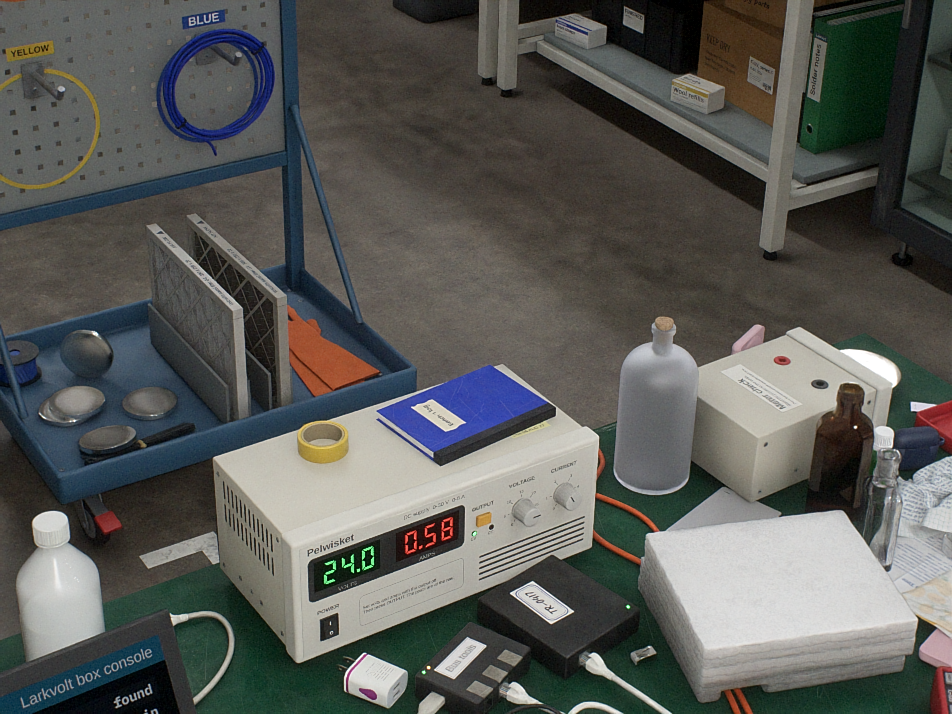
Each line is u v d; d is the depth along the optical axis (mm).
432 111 4713
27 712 1291
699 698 1604
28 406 3166
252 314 3159
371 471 1660
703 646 1550
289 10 3263
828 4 4064
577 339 3669
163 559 2989
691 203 4251
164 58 3177
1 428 3331
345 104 4742
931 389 2092
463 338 3663
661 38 4524
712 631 1567
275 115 3360
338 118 4658
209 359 3175
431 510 1630
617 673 1639
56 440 3072
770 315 3776
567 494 1704
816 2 4139
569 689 1618
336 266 3929
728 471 1876
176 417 3145
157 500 3139
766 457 1840
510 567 1729
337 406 3154
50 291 3801
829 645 1576
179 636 1672
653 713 1593
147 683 1341
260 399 3176
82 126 3149
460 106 4747
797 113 3819
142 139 3227
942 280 3933
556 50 4709
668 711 1574
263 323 3124
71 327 3349
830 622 1581
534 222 4143
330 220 3349
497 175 4367
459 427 1710
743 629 1570
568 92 4850
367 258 3966
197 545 3025
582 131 4617
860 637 1580
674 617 1627
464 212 4182
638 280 3902
